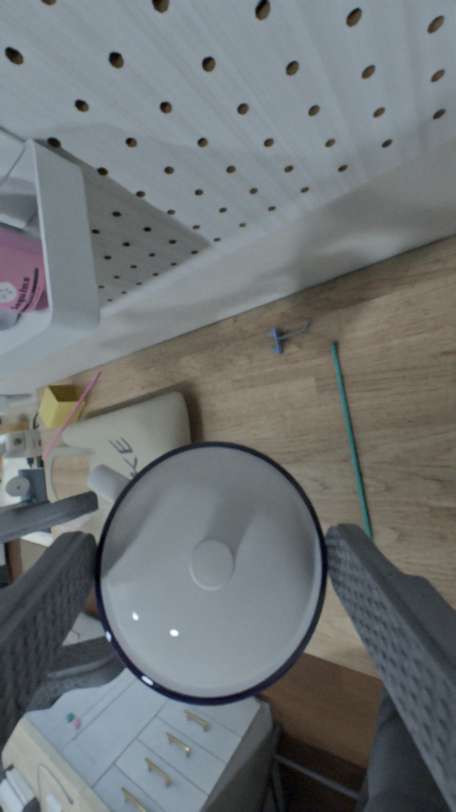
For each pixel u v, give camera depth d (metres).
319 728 1.428
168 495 0.112
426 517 0.370
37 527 0.159
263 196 0.206
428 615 0.072
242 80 0.131
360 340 0.407
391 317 0.385
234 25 0.112
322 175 0.195
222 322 0.537
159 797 1.206
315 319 0.441
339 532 0.110
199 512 0.106
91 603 2.563
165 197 0.194
